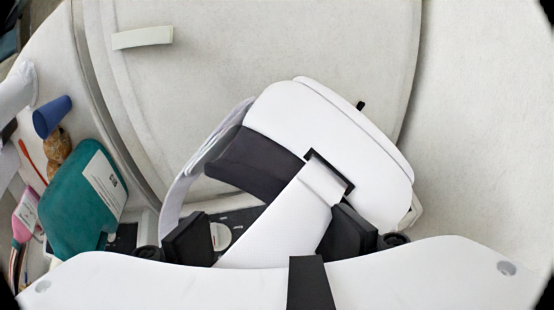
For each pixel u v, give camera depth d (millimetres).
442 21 246
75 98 206
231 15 212
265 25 231
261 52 255
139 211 407
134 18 169
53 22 91
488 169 221
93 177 233
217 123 308
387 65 306
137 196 383
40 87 143
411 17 245
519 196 127
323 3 222
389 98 355
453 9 198
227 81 270
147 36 182
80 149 225
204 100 278
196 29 211
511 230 133
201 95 272
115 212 285
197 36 218
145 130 277
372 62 297
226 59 249
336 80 308
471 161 271
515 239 114
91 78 227
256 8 213
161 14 182
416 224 479
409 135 484
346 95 330
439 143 371
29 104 132
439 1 223
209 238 91
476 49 189
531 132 96
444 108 333
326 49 270
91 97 236
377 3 227
